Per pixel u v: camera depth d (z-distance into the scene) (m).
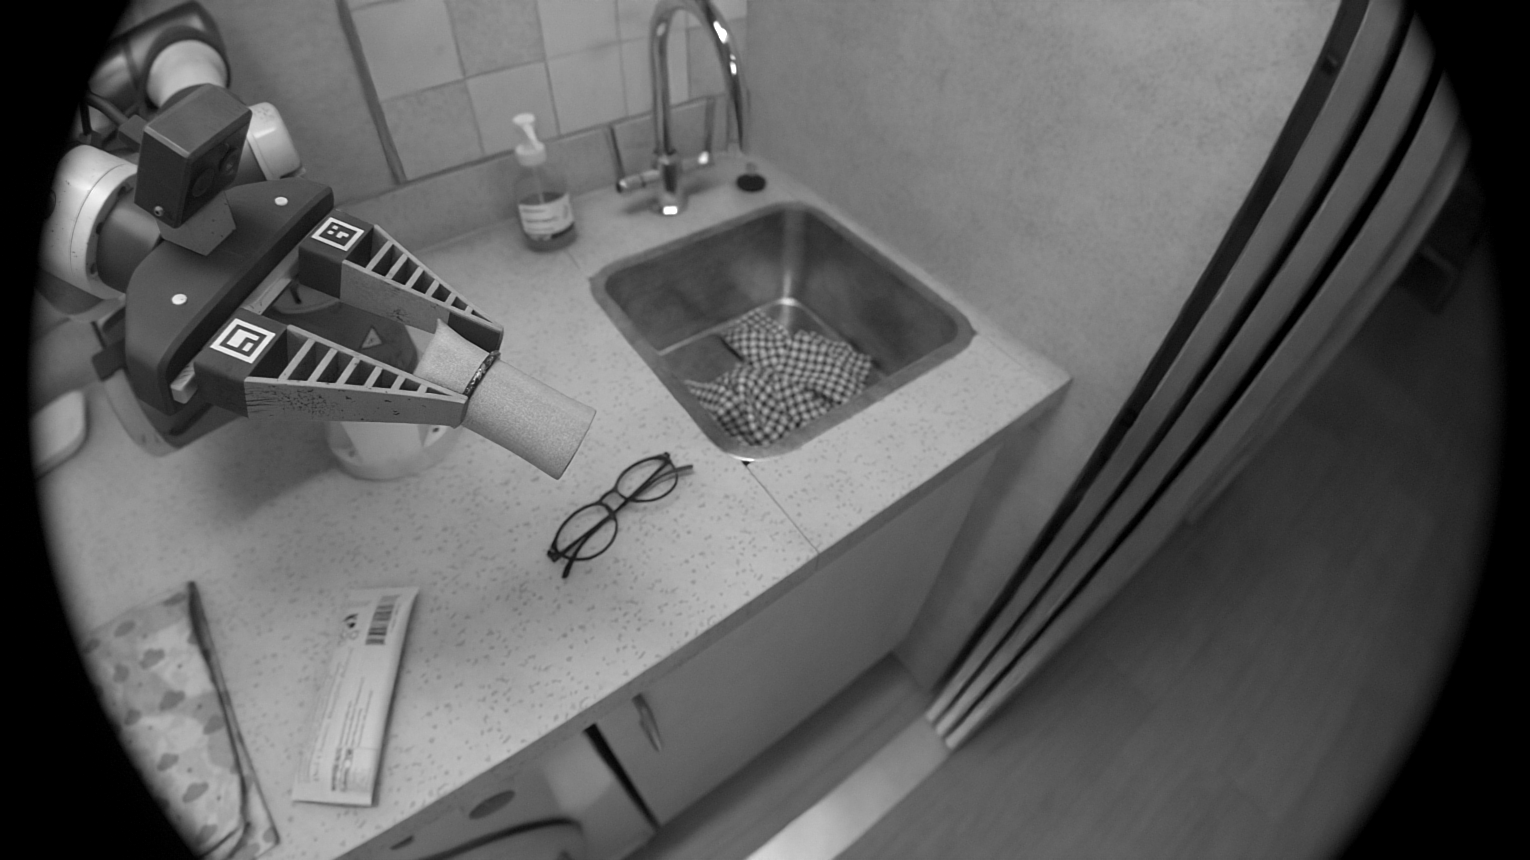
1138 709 1.303
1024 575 1.469
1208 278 1.348
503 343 0.699
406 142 0.724
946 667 1.213
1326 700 1.298
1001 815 1.164
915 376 0.688
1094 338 0.656
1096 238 0.607
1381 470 1.768
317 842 0.370
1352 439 1.852
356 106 0.672
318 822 0.379
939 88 0.685
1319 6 0.376
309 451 0.588
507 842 0.630
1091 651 1.394
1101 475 0.666
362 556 0.518
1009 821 1.156
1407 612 1.439
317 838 0.372
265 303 0.273
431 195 0.774
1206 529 1.620
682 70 0.888
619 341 0.709
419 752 0.419
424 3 0.645
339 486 0.564
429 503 0.558
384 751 0.416
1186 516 1.634
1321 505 1.677
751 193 0.932
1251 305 0.562
